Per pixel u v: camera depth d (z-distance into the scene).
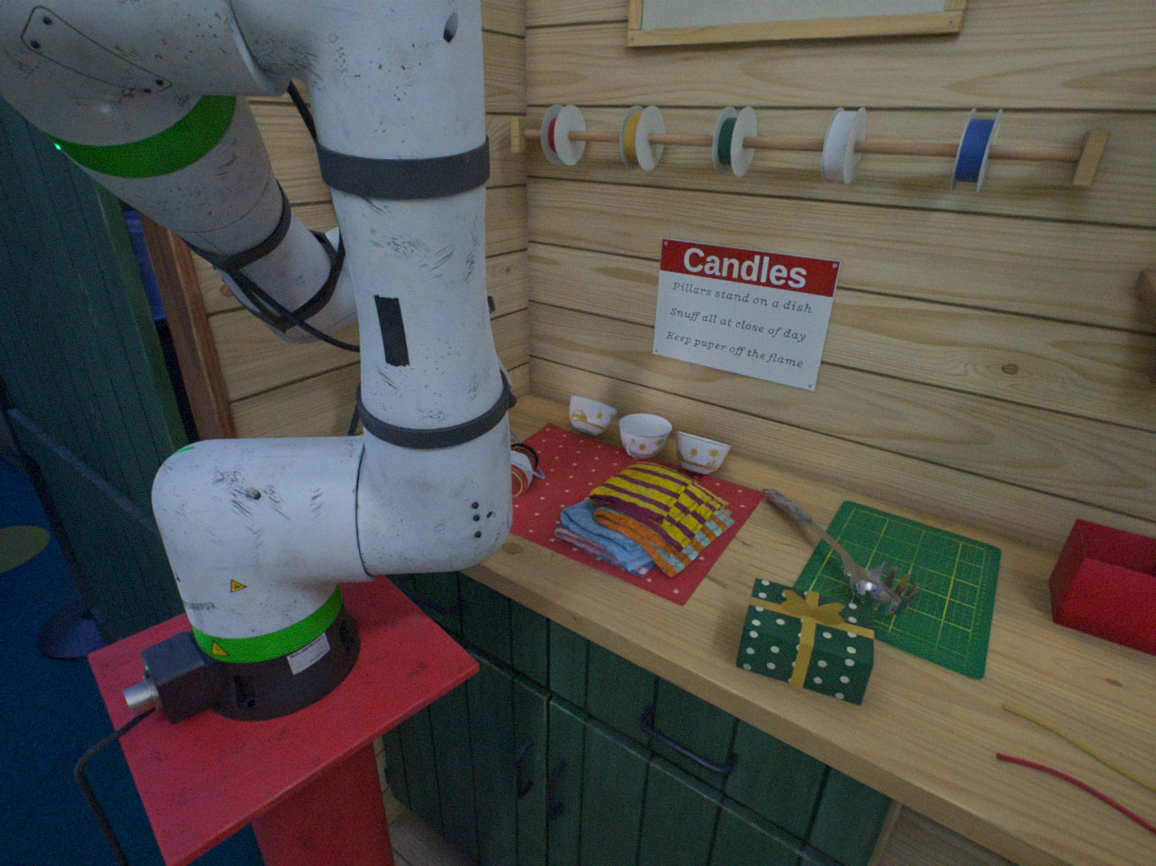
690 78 0.964
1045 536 0.907
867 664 0.629
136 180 0.417
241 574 0.532
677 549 0.833
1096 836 0.538
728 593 0.807
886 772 0.592
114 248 0.748
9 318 1.169
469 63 0.355
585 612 0.769
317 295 0.613
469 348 0.457
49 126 0.370
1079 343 0.806
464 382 0.466
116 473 1.091
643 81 1.007
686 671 0.697
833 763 0.624
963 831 0.567
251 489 0.523
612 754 0.856
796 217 0.948
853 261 0.924
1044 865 0.533
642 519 0.852
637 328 1.177
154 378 0.824
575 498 1.002
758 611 0.691
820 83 0.868
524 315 1.307
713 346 1.098
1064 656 0.724
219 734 0.580
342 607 0.650
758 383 1.078
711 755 0.744
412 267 0.403
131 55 0.319
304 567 0.536
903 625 0.759
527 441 1.177
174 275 0.750
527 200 1.217
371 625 0.710
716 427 1.155
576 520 0.881
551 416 1.281
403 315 0.424
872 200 0.882
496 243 1.179
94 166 0.406
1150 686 0.687
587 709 0.852
